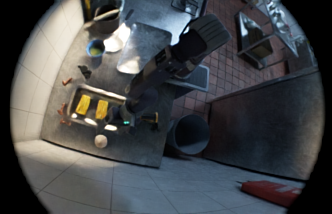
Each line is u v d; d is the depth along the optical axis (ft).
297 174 2.058
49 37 1.346
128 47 2.428
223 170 3.258
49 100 1.879
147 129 2.373
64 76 2.008
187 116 4.417
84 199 0.749
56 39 1.541
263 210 0.933
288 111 2.737
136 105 1.375
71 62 2.068
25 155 0.948
